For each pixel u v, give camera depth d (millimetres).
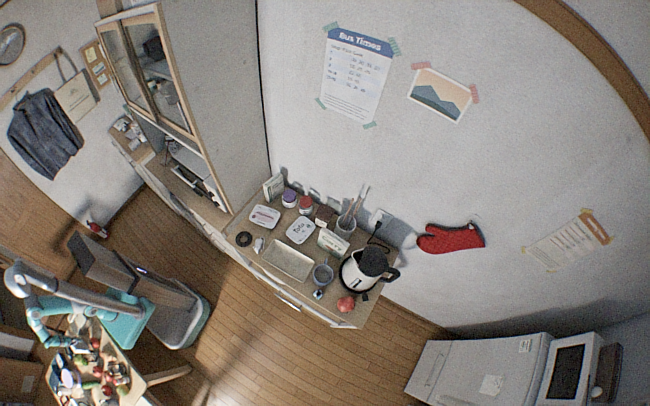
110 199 1625
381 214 900
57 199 1023
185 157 918
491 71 328
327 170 895
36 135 636
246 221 1020
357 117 625
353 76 527
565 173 342
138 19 328
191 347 1330
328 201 1068
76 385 447
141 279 769
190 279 1617
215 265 1716
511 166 444
